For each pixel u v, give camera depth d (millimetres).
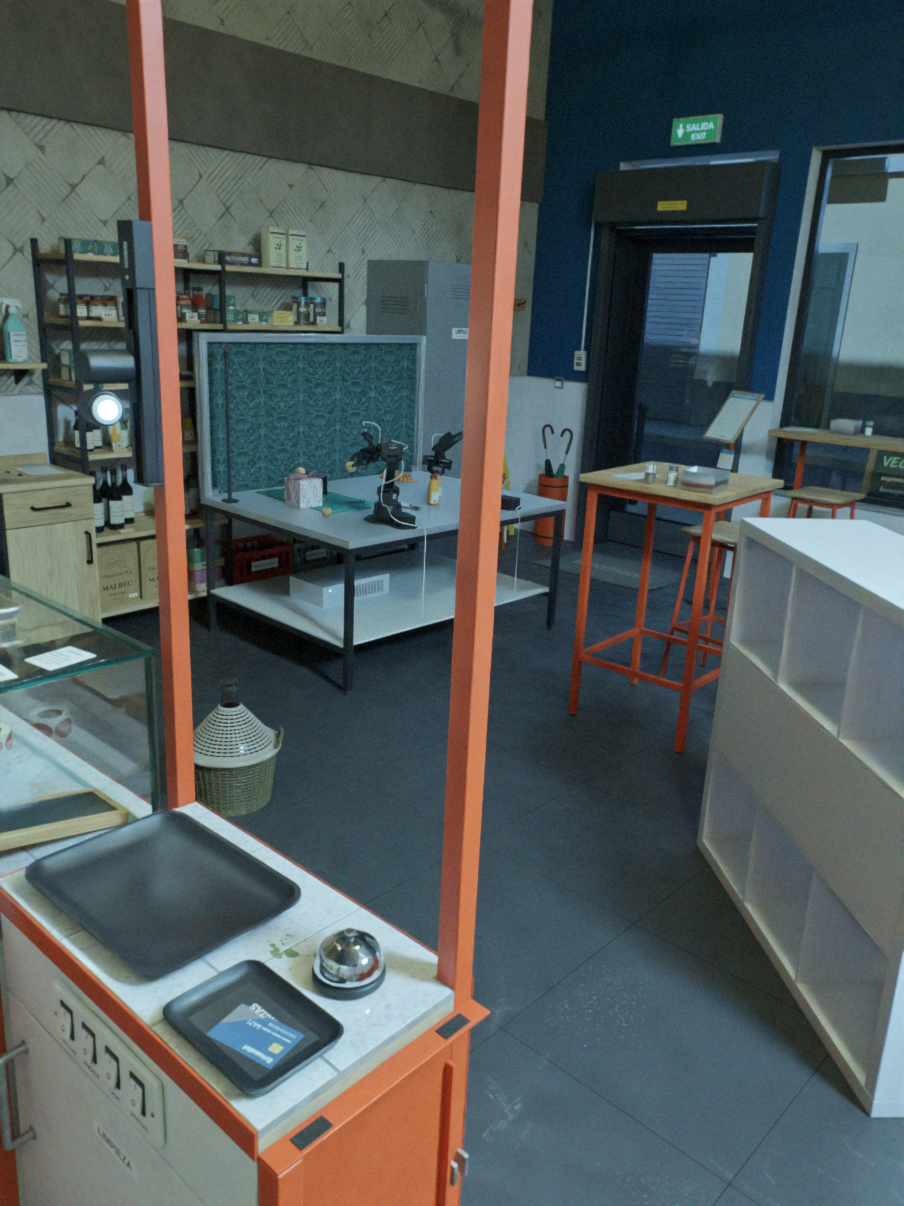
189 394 5234
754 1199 1970
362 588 4890
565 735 4006
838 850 2318
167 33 4690
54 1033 1219
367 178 5796
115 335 4874
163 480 1303
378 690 4375
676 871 3077
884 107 5365
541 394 7263
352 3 5446
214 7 4868
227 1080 961
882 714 2311
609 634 5273
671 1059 2313
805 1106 2202
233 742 3218
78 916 1161
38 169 4434
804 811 2487
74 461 4609
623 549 7151
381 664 4687
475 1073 2241
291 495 4671
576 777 3654
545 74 6709
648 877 3037
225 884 1264
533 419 7357
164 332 1257
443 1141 1147
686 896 2949
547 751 3855
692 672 3786
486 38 828
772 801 2671
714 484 3576
